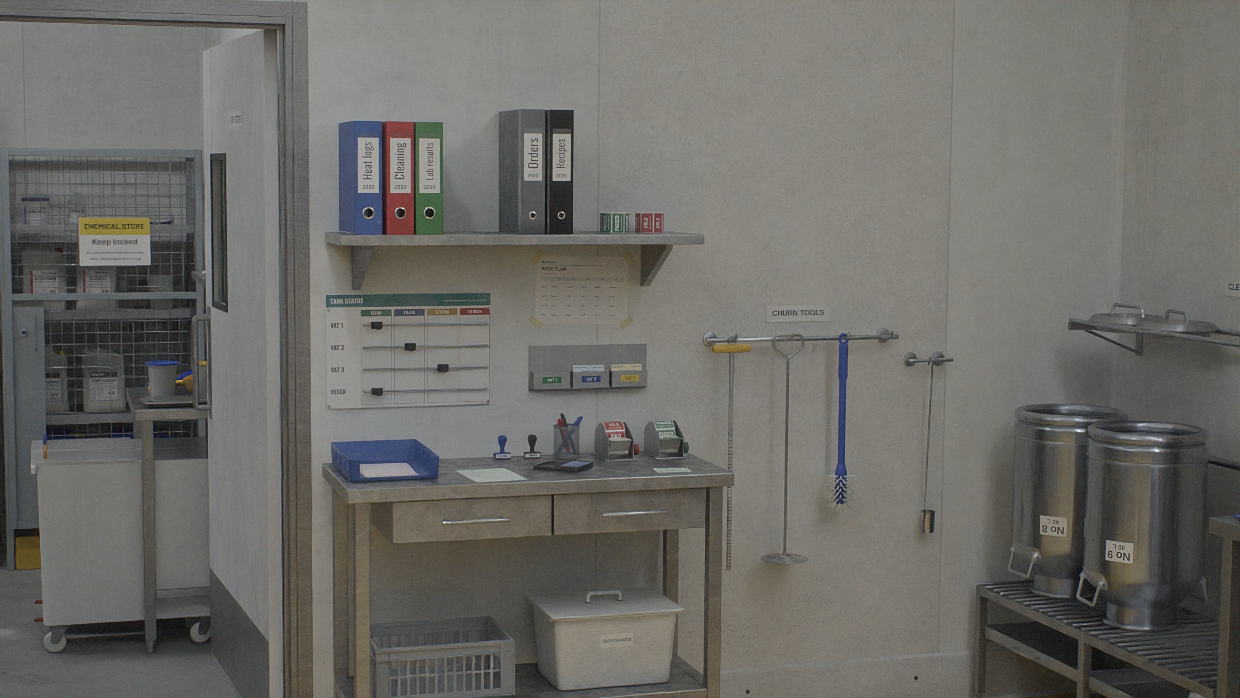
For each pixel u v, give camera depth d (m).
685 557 5.845
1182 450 5.326
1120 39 6.138
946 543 6.121
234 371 6.039
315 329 5.426
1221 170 5.649
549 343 5.645
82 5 5.144
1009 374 6.134
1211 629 5.500
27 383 8.004
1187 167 5.816
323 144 5.383
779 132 5.808
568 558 5.728
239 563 6.050
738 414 5.855
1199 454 5.360
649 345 5.743
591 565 5.753
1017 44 6.029
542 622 5.436
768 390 5.878
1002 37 6.011
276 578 5.574
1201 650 5.268
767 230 5.826
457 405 5.576
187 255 8.721
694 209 5.746
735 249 5.800
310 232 5.395
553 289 5.631
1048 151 6.100
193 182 8.133
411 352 5.512
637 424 5.756
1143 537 5.349
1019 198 6.084
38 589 7.719
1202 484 5.391
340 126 5.346
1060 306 6.168
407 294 5.492
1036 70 6.059
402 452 5.465
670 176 5.713
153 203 8.739
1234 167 5.587
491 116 5.525
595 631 5.330
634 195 5.683
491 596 5.665
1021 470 5.858
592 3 5.587
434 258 5.513
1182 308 5.857
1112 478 5.385
